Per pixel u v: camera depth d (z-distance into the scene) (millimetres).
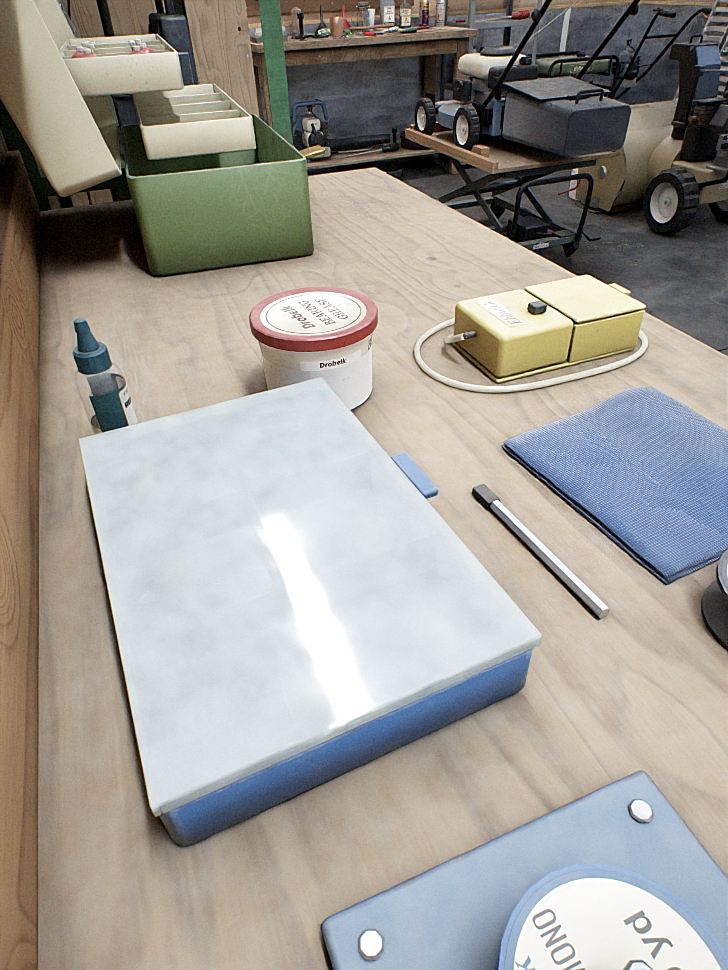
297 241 803
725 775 282
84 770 293
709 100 3137
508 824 269
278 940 239
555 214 3886
